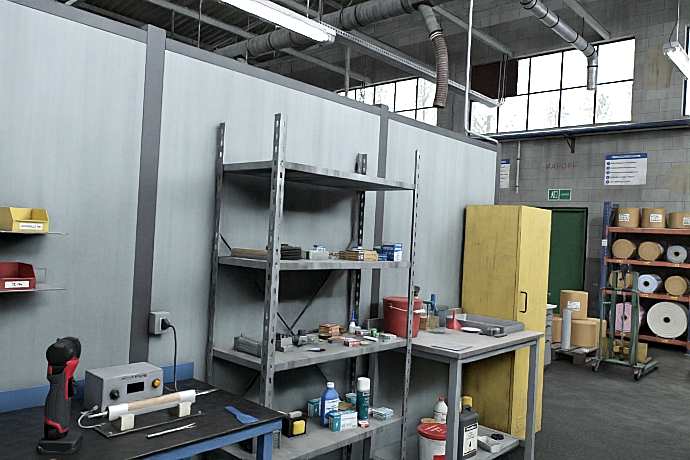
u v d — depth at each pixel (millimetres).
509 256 3715
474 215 3905
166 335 2261
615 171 8958
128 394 1864
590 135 9250
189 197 2318
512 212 3713
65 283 1960
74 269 1981
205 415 1878
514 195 10117
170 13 12052
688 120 7942
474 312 3873
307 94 2802
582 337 7059
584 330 7053
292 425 2465
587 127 9136
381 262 2627
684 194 8290
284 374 2750
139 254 2161
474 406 3843
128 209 2123
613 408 4943
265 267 2155
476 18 10804
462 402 3703
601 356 6509
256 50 8408
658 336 8006
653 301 8510
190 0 11520
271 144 2638
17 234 1841
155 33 2180
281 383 2737
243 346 2326
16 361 1852
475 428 3222
